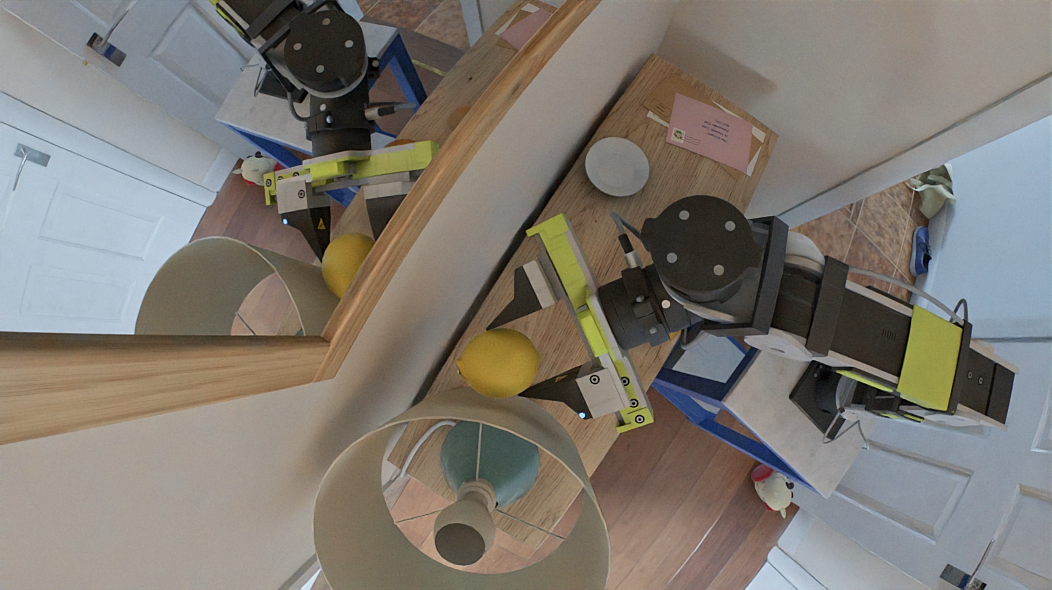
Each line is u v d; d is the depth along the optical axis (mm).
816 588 1019
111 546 96
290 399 230
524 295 318
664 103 644
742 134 640
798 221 1059
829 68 550
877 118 561
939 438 784
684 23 686
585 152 644
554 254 312
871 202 1446
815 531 1231
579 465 337
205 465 162
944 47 315
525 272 313
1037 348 523
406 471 621
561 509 617
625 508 1397
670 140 639
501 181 395
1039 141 665
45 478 58
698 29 680
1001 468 506
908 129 518
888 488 877
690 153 643
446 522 315
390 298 307
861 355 230
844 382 540
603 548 302
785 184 975
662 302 280
